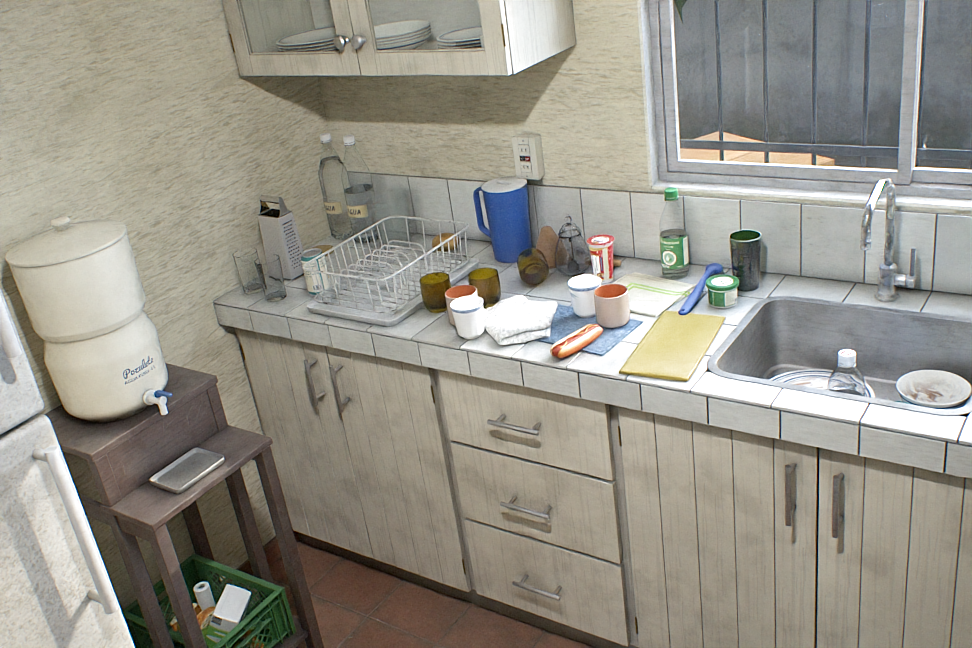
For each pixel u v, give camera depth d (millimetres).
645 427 2153
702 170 2506
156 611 2419
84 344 2220
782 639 2193
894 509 1894
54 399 2447
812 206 2314
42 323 2195
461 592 2873
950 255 2185
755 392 1965
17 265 2135
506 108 2694
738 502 2098
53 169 2360
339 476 2881
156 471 2362
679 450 2128
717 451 2072
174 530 2819
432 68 2374
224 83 2745
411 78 2833
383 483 2775
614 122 2526
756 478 2045
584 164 2630
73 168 2403
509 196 2654
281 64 2650
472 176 2862
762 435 1955
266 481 2479
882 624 2024
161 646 2448
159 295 2663
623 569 2401
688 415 2036
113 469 2261
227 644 2488
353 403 2696
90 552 1707
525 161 2688
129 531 2278
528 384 2254
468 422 2468
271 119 2905
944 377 2123
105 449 2230
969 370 2128
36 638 1712
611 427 2235
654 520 2256
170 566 2249
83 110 2403
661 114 2498
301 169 3034
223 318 2816
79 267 2139
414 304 2563
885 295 2232
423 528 2760
